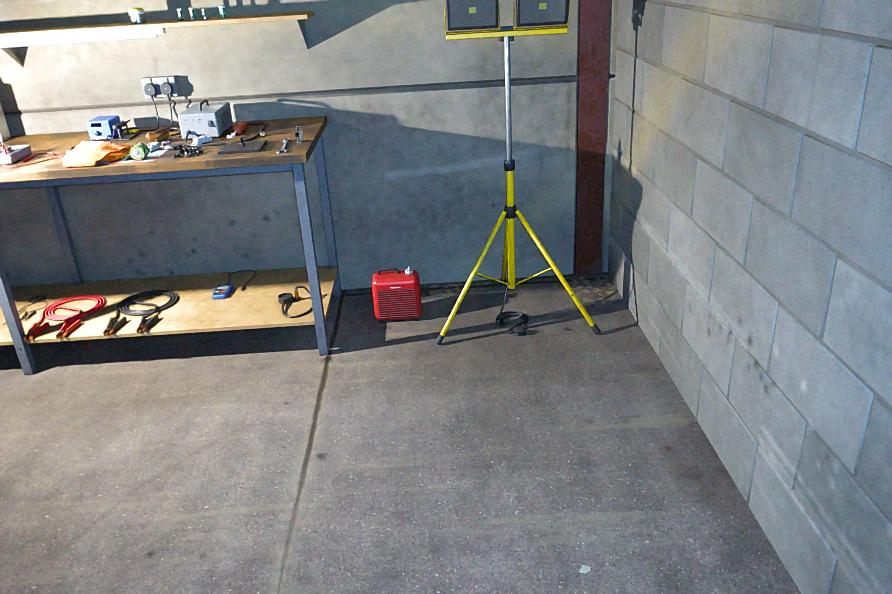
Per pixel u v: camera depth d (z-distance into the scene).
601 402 2.775
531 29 2.911
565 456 2.491
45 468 2.577
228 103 3.282
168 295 3.476
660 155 2.848
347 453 2.569
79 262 3.703
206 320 3.228
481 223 3.714
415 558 2.103
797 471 1.902
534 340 3.243
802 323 1.826
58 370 3.218
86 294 3.561
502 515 2.246
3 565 2.158
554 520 2.214
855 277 1.574
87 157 2.788
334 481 2.434
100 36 3.046
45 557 2.180
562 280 3.227
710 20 2.266
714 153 2.306
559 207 3.697
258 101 3.416
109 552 2.186
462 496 2.334
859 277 1.559
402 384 2.966
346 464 2.513
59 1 3.199
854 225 1.563
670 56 2.653
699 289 2.519
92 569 2.126
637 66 3.068
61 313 3.375
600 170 3.627
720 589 1.944
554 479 2.386
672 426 2.613
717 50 2.228
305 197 2.918
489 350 3.182
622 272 3.544
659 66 2.798
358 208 3.652
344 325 3.473
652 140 2.934
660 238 2.915
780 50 1.834
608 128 3.544
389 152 3.543
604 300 3.572
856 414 1.603
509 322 3.413
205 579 2.070
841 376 1.654
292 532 2.225
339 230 3.695
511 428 2.654
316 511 2.305
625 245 3.456
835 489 1.710
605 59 3.407
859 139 1.524
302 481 2.443
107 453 2.640
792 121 1.799
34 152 3.066
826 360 1.714
